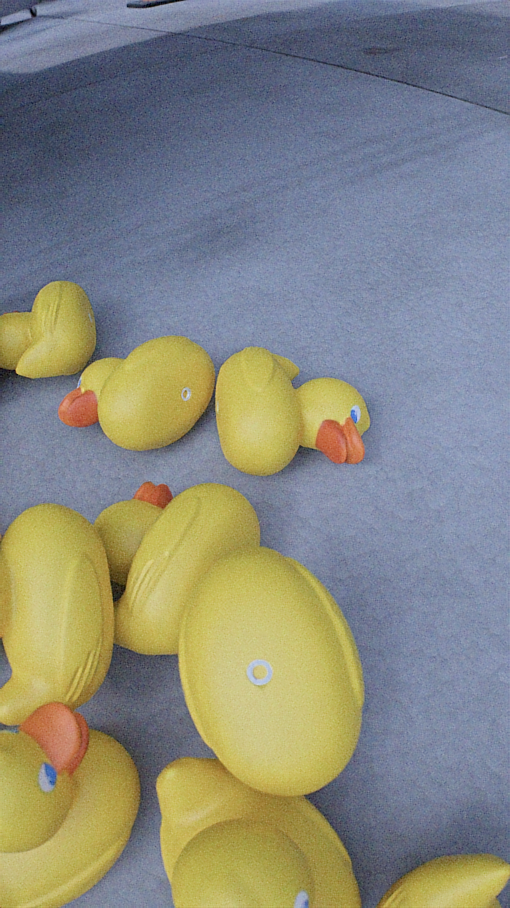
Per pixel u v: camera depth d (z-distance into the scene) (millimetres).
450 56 1098
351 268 507
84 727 177
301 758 158
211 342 445
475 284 473
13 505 338
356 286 485
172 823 171
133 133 863
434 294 467
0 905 144
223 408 318
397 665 248
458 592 273
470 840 183
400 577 284
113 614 224
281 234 564
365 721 229
